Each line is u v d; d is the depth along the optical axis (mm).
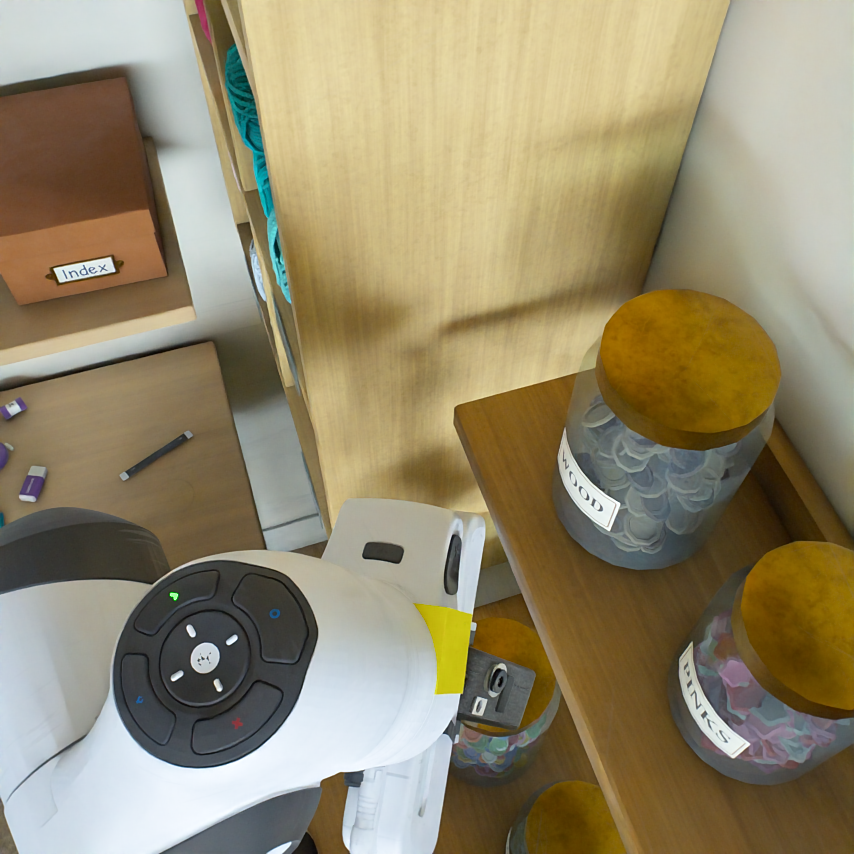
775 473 490
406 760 477
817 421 466
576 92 457
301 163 437
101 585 382
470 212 502
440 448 703
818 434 468
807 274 443
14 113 932
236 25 435
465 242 521
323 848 817
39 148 904
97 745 322
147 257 914
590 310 617
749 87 449
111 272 914
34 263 879
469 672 588
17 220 850
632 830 412
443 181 477
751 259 486
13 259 867
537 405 537
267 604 311
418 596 438
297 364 687
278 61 390
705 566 483
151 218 873
